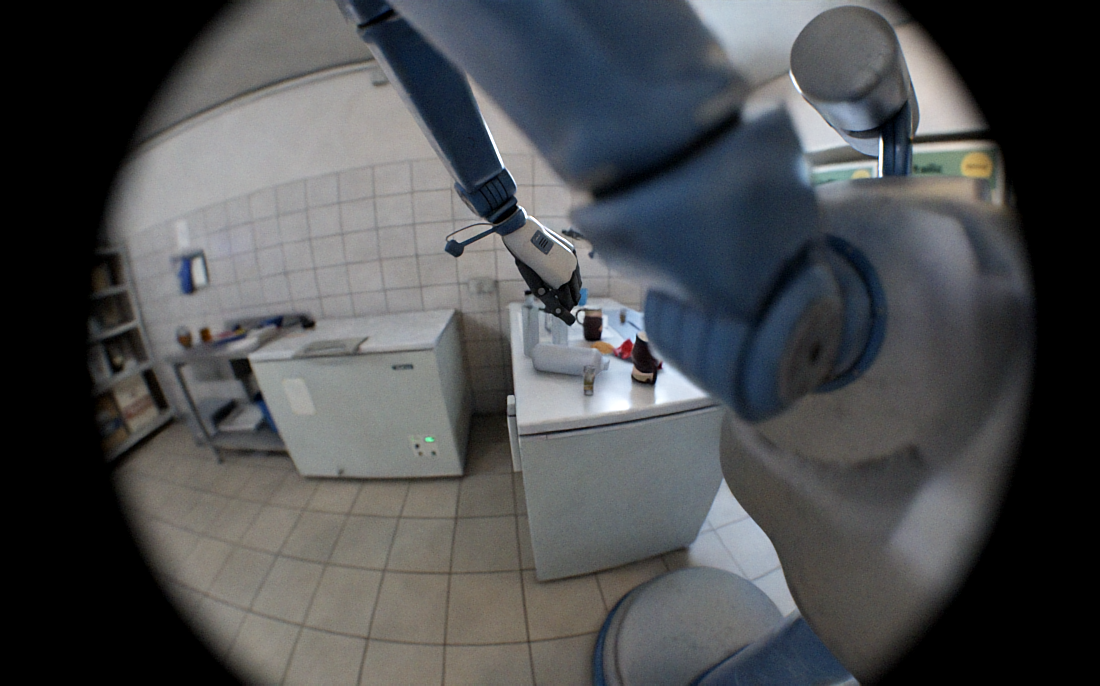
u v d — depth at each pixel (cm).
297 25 67.6
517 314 152.5
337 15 72.2
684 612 58.8
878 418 14.7
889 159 17.7
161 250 110.1
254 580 65.5
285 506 107.1
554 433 65.1
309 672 43.0
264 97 104.0
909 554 8.7
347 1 11.9
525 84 9.7
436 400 126.4
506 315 170.5
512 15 6.7
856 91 14.4
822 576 14.4
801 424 21.8
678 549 102.7
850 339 14.2
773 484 23.0
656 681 42.0
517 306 170.7
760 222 9.8
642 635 54.2
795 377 13.2
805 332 12.1
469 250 169.3
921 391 11.7
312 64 100.0
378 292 165.7
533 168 159.9
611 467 72.0
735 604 57.8
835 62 14.7
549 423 63.2
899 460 12.6
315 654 49.6
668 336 18.4
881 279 14.1
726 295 10.7
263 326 136.3
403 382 120.6
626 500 78.4
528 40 7.4
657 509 83.5
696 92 7.7
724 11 84.0
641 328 123.1
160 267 113.3
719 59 7.7
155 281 114.4
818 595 14.1
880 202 13.3
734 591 61.7
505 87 10.7
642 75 7.5
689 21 7.5
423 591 83.8
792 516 20.2
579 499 74.2
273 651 44.0
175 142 89.5
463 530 114.6
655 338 20.3
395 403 123.0
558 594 87.4
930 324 11.0
